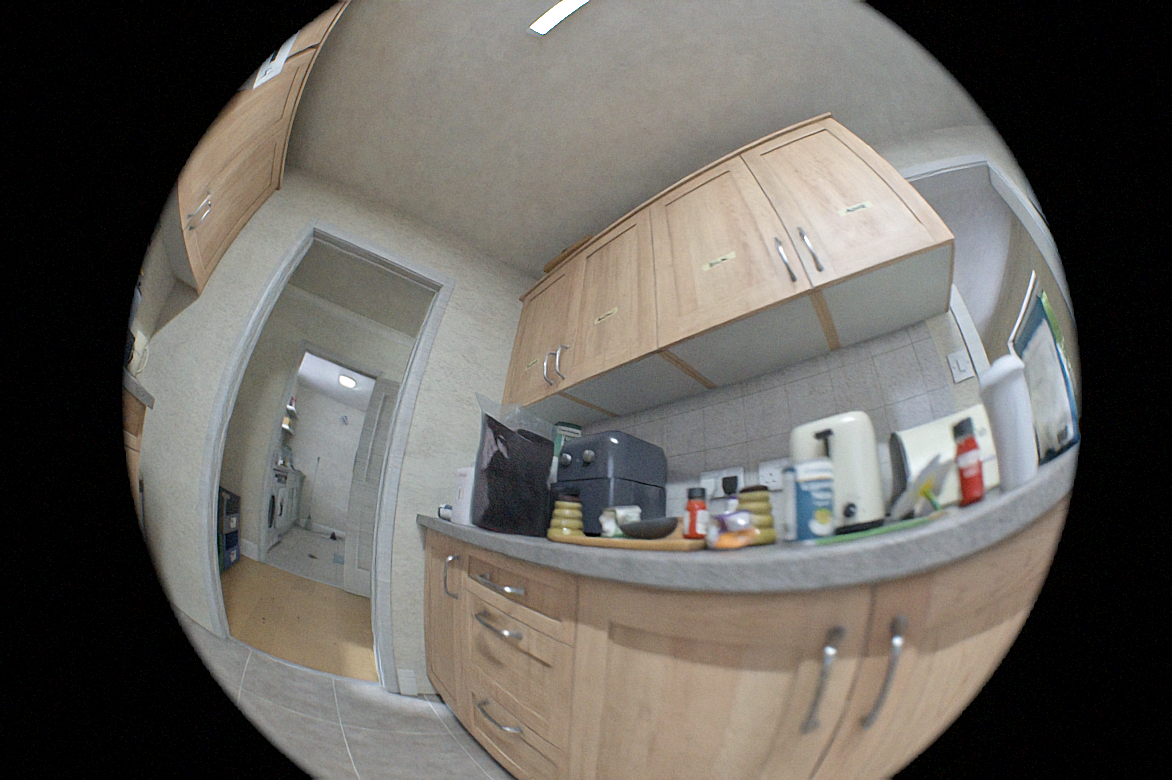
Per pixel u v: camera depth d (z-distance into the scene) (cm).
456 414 138.8
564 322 131.8
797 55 44.5
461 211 140.8
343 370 323.2
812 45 35.5
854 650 16.4
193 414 40.3
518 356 156.2
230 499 102.4
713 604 30.8
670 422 117.1
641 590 38.4
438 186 123.2
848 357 74.4
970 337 40.9
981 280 94.0
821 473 33.7
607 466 83.4
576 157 114.8
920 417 53.1
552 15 43.6
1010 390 10.6
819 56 39.5
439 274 144.4
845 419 40.1
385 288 208.5
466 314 153.7
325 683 47.1
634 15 45.4
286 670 35.6
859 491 34.4
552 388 121.4
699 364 94.6
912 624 12.8
